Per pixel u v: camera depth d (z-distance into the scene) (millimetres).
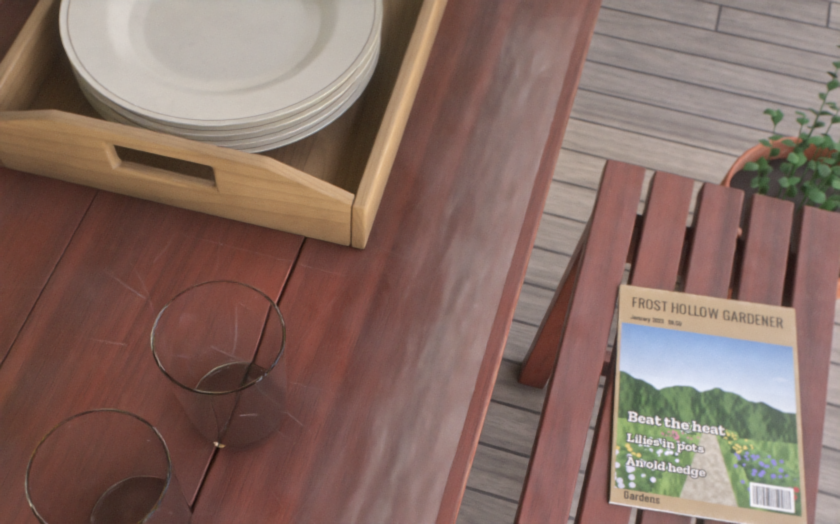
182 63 555
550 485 790
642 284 882
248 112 519
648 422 812
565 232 1465
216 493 477
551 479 792
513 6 639
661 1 1701
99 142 517
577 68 612
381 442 490
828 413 1321
